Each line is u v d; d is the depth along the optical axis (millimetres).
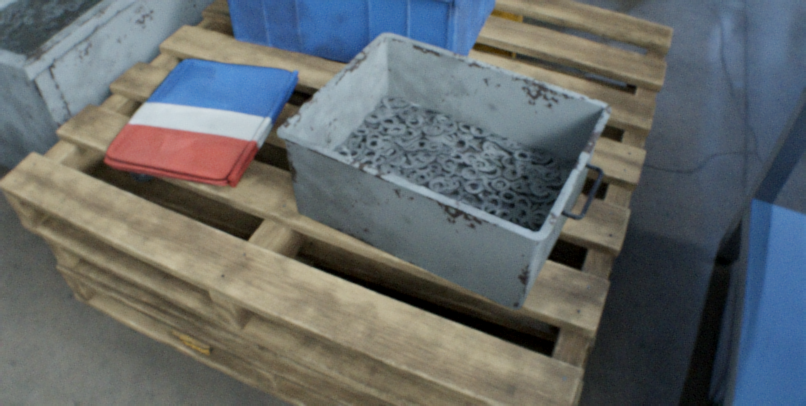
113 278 1239
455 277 923
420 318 897
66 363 1269
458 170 1040
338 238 998
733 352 1074
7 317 1344
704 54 2080
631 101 1242
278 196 1060
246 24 1345
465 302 1073
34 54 1120
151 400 1219
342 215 967
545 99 992
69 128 1190
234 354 1152
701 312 1361
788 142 1155
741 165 1694
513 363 846
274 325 1016
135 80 1296
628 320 1351
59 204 1048
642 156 1129
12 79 1197
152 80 1294
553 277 945
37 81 1152
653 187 1632
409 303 1230
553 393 814
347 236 1001
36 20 1589
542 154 1060
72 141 1181
